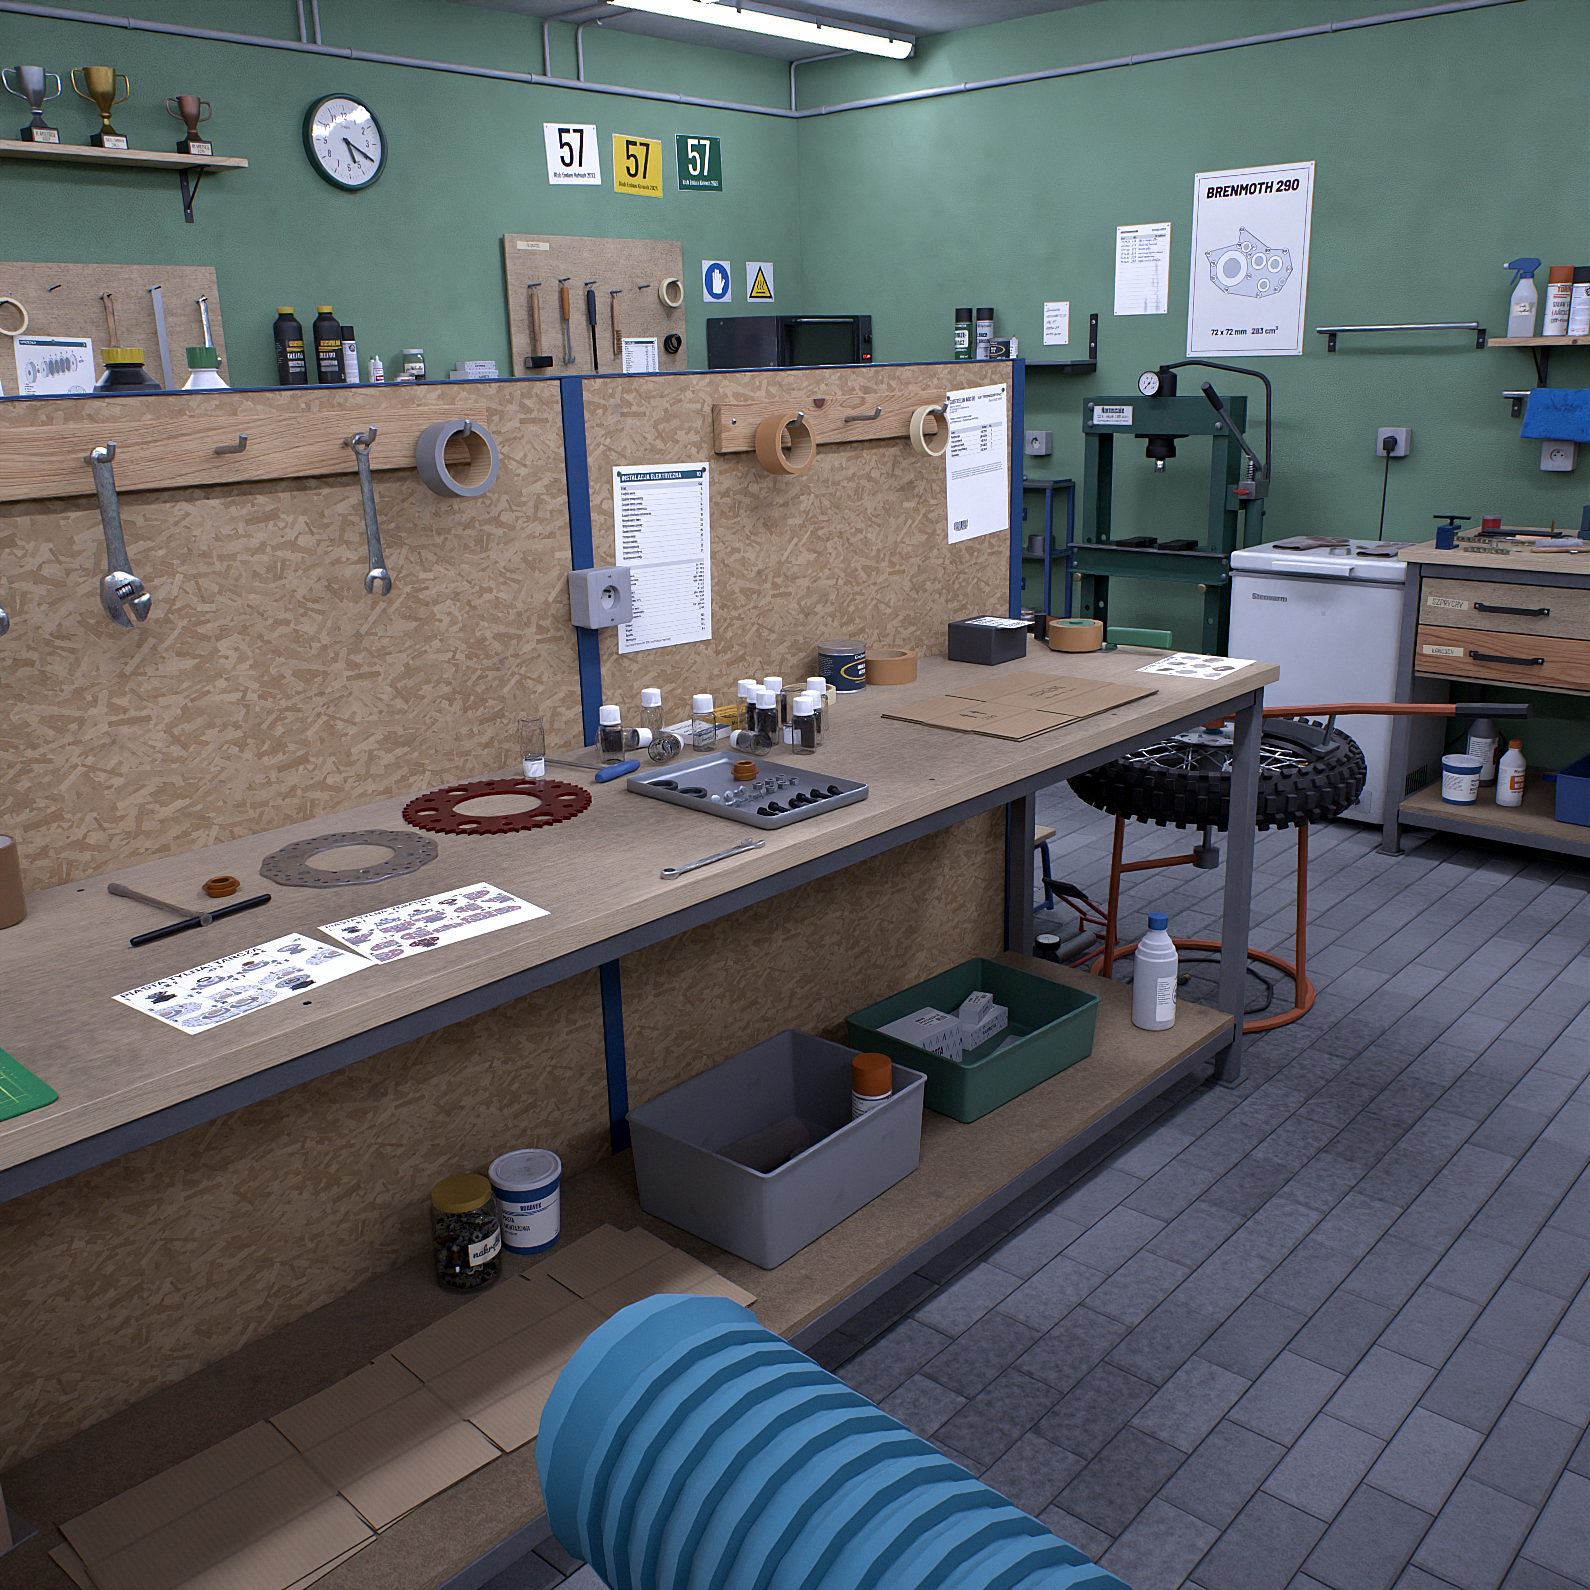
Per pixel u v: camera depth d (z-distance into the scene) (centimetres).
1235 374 517.1
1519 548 420.1
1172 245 521.9
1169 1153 286.7
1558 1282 245.1
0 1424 190.7
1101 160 532.5
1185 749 365.9
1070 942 373.8
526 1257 231.0
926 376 290.6
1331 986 358.3
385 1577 171.1
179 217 441.9
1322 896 416.1
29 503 174.3
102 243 427.3
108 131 414.3
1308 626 463.2
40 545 175.9
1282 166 490.3
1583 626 398.1
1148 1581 188.1
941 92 566.8
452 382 212.6
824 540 277.0
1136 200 527.0
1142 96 517.1
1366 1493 201.5
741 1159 245.3
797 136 620.0
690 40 565.2
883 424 280.6
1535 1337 231.9
